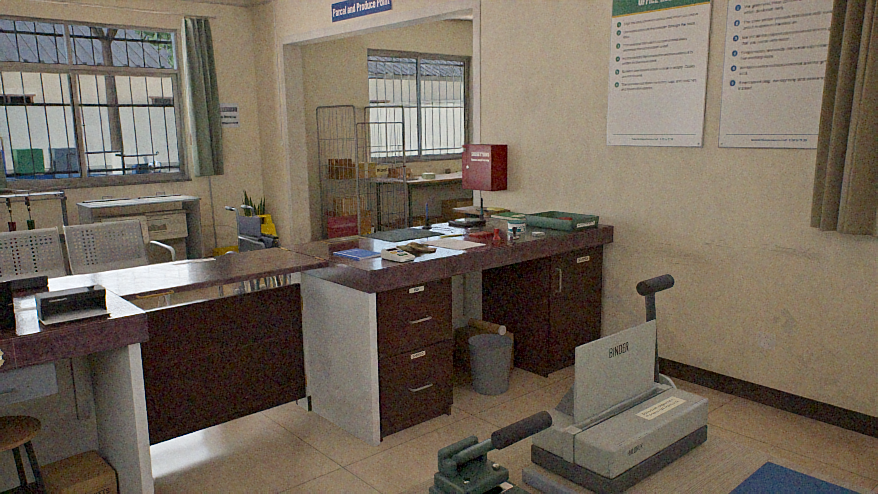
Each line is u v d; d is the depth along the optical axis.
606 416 1.516
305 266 3.172
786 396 3.537
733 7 3.477
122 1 6.520
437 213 9.476
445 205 9.146
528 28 4.505
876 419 3.237
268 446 3.236
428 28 8.950
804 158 3.325
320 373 3.504
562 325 4.042
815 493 1.359
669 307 3.986
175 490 2.866
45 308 2.335
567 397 1.485
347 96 8.276
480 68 4.883
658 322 4.055
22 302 2.562
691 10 3.644
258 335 3.366
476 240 3.735
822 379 3.400
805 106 3.283
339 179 7.801
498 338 3.942
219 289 5.199
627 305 4.204
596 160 4.235
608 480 1.346
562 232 3.957
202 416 3.231
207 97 7.025
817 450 3.133
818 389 3.421
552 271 3.914
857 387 3.286
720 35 3.554
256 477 2.956
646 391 1.618
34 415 2.767
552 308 3.958
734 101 3.534
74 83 6.400
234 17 7.242
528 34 4.511
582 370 1.433
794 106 3.320
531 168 4.644
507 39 4.655
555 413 1.498
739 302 3.664
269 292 3.379
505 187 4.824
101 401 2.807
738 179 3.580
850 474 2.924
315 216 8.201
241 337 3.308
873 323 3.197
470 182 4.884
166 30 6.864
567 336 4.088
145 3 6.654
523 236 3.841
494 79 4.795
